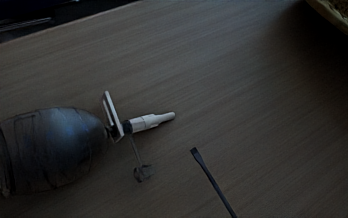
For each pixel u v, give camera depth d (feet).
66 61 0.596
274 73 0.716
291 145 0.653
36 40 0.597
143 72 0.630
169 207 0.541
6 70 0.560
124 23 0.664
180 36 0.688
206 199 0.563
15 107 0.539
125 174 0.543
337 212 0.620
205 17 0.728
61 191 0.507
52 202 0.497
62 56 0.598
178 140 0.593
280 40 0.761
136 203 0.529
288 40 0.768
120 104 0.591
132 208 0.525
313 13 0.830
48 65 0.584
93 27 0.641
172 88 0.633
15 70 0.564
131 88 0.610
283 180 0.617
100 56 0.619
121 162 0.549
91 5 2.727
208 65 0.678
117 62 0.624
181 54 0.671
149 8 0.696
